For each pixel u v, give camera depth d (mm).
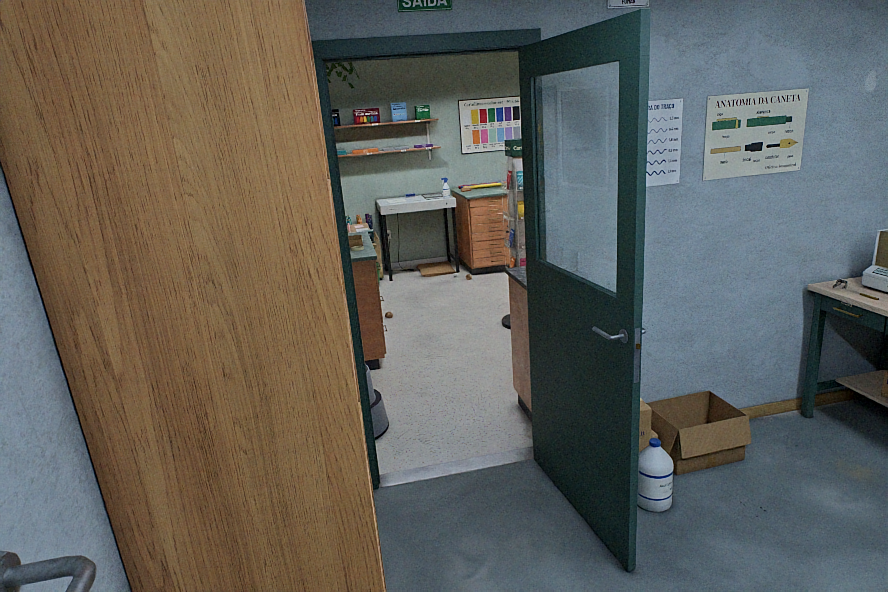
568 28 2554
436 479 3056
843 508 2615
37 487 539
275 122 586
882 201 3155
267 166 597
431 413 3739
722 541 2478
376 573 769
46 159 554
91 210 575
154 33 543
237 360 648
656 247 2952
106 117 555
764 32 2744
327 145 2480
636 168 1863
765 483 2822
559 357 2637
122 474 659
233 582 728
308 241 627
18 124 542
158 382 637
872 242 3220
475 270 6851
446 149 7160
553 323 2639
